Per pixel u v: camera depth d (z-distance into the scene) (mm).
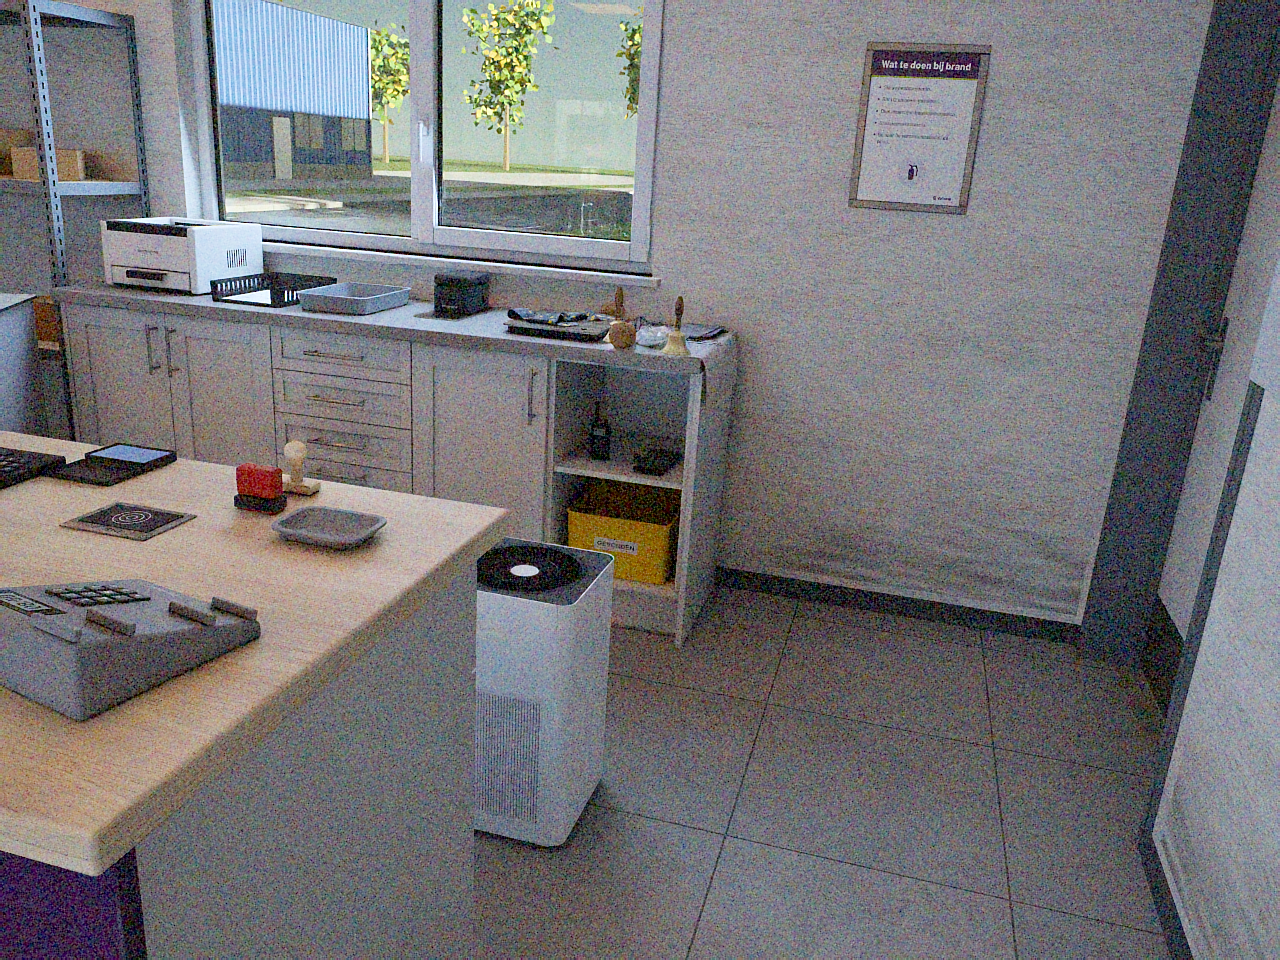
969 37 2835
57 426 4142
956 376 3100
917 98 2910
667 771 2419
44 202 3312
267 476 1342
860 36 2911
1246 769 1711
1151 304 2823
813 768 2467
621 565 3080
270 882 1032
